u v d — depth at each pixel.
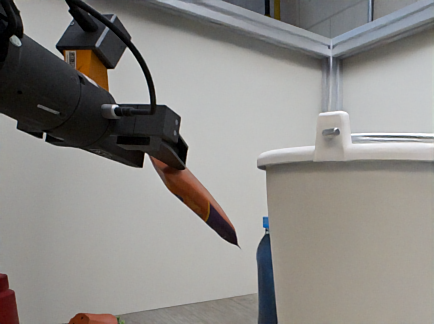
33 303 0.710
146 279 0.828
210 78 0.853
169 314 0.816
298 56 0.983
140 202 0.799
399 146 0.243
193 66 0.827
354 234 0.270
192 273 0.890
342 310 0.289
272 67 0.942
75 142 0.335
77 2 0.239
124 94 0.754
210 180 0.885
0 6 0.257
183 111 0.827
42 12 0.661
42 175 0.692
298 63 0.986
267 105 0.948
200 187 0.481
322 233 0.283
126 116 0.331
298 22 1.560
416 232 0.258
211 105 0.863
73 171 0.720
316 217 0.284
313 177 0.279
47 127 0.308
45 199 0.700
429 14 0.771
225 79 0.874
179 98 0.818
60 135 0.322
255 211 0.969
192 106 0.837
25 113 0.287
